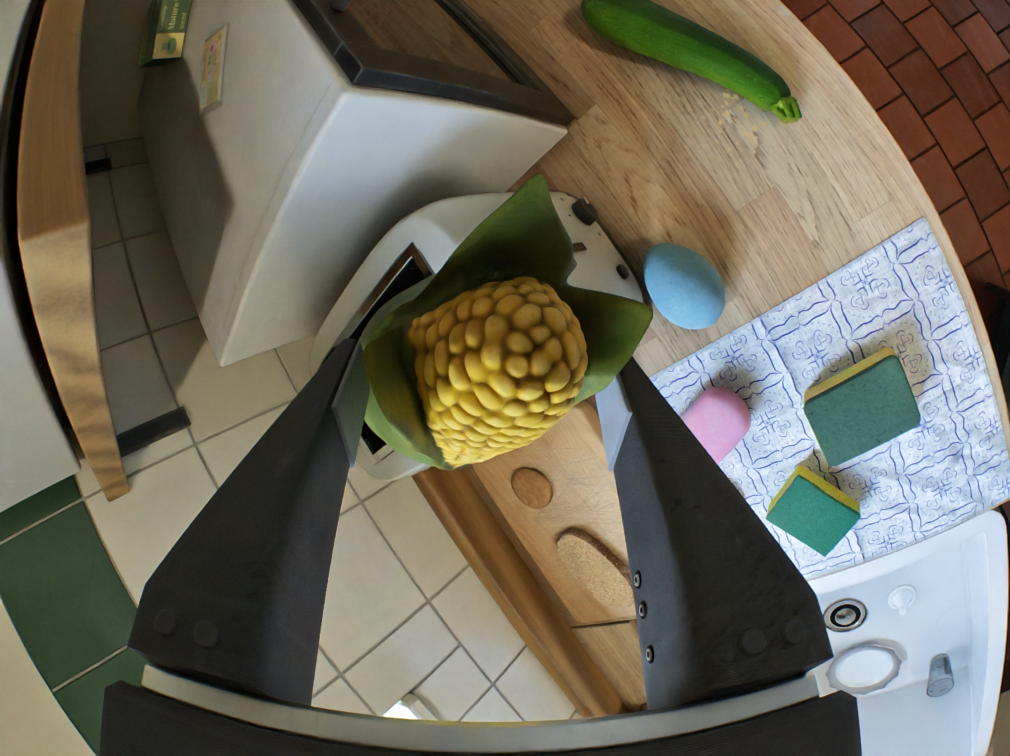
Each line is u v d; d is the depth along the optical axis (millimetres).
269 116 233
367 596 499
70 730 202
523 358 86
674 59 281
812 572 384
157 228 489
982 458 246
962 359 244
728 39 273
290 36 200
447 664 520
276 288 339
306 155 224
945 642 458
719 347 382
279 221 263
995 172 561
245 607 56
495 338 86
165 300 470
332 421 94
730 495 76
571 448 489
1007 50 356
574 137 389
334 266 371
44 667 218
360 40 197
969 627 420
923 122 658
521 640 605
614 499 478
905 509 307
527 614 597
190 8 264
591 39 339
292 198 249
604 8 276
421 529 588
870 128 237
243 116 251
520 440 104
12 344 139
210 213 319
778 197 307
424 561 569
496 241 89
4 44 76
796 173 291
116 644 289
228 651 50
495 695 537
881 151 238
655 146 351
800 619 56
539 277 103
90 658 262
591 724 56
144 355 430
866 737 487
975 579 343
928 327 259
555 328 88
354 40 193
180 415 432
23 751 143
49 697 205
